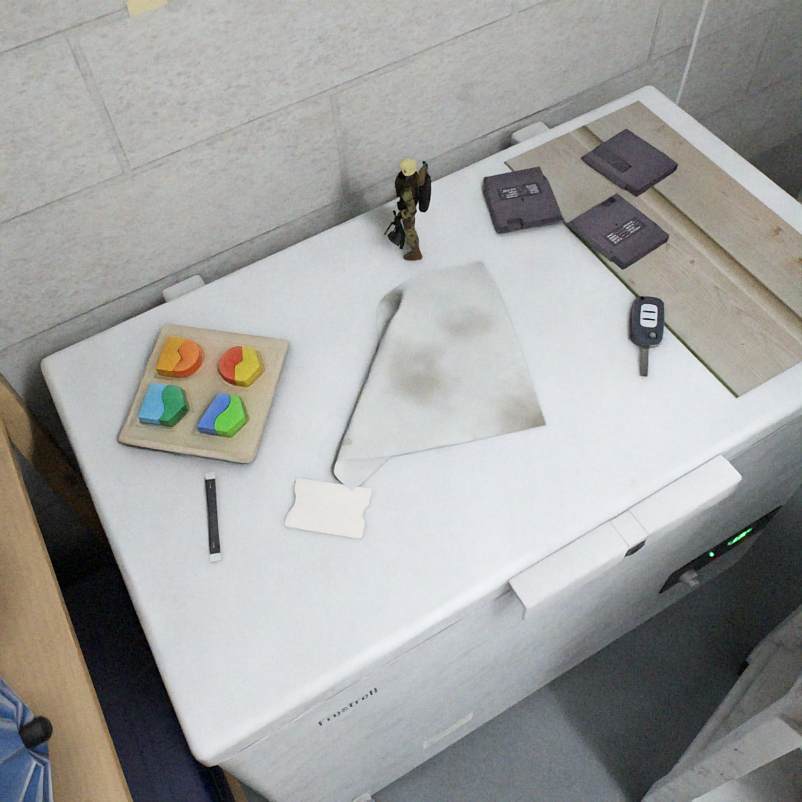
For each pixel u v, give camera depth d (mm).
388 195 1324
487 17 1159
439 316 1075
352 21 1051
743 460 1048
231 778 1476
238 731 811
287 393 1027
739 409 972
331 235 1173
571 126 1268
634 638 1663
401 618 860
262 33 999
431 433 979
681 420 969
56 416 1309
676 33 1392
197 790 1240
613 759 1542
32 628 870
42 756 719
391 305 1087
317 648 849
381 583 883
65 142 973
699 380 998
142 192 1080
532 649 1258
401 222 1178
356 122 1178
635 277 1090
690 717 1574
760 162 1873
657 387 996
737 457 1020
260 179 1165
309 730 936
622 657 1644
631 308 1065
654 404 983
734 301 1058
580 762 1543
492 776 1540
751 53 1545
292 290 1121
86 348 1088
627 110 1276
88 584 1434
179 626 871
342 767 1183
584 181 1196
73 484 1386
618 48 1346
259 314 1101
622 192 1179
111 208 1074
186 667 847
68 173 1005
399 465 960
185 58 972
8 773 656
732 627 1662
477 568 885
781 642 1424
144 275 1186
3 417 1189
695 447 948
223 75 1014
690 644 1649
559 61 1298
